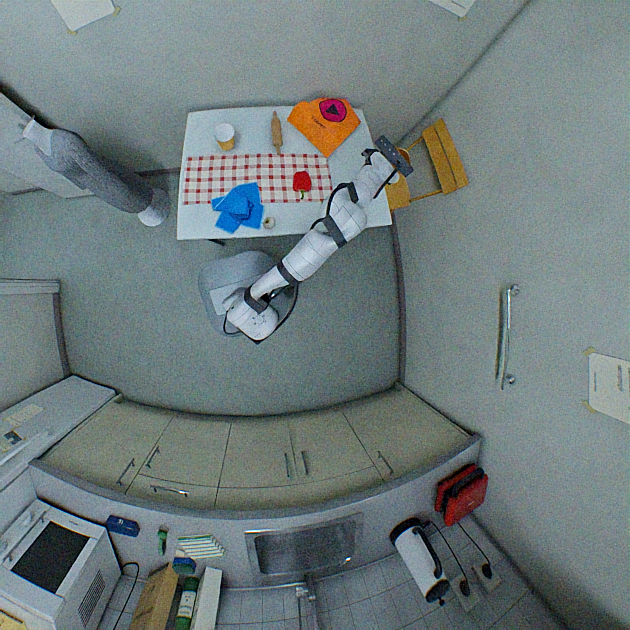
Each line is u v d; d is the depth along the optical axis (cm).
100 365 105.7
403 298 132.7
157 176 158.6
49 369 76.3
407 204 114.2
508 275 51.1
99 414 66.0
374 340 128.5
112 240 140.4
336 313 134.8
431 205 108.0
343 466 47.4
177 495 29.3
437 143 90.0
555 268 29.4
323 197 82.4
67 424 43.1
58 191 128.7
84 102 69.5
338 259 146.7
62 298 119.0
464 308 74.3
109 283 129.9
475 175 73.1
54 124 74.1
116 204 102.3
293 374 119.6
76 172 64.9
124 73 63.0
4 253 118.5
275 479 44.0
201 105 91.9
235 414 105.8
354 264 146.0
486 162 65.3
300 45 64.5
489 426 30.8
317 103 86.3
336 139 83.4
